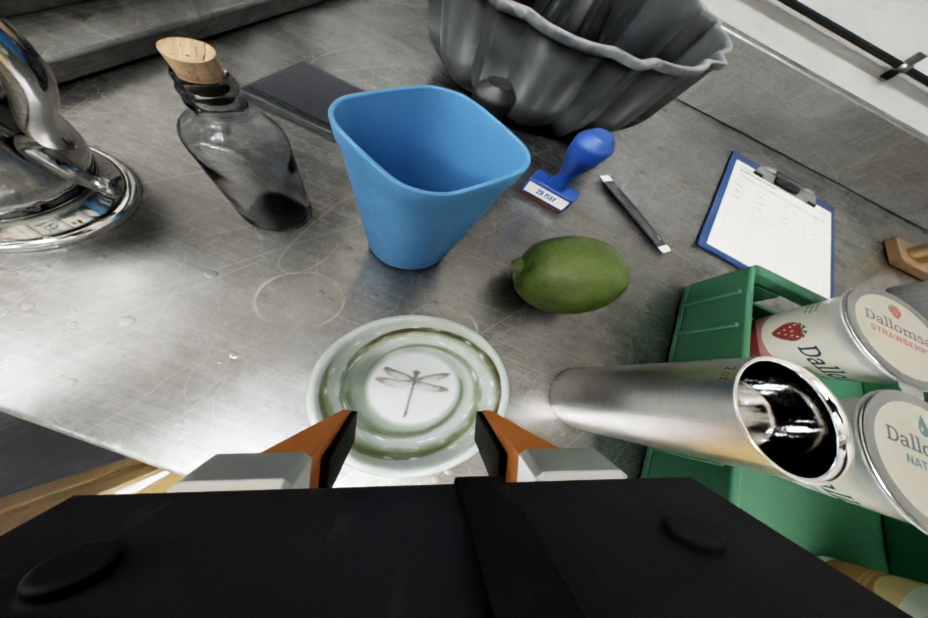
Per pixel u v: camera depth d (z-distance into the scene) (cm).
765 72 34.7
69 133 13.2
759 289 22.0
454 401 15.8
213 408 13.8
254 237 17.6
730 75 36.1
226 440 13.4
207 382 14.1
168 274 15.6
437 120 13.3
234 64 22.7
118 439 12.5
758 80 35.6
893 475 11.8
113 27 19.4
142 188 17.1
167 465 12.6
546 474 5.5
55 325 13.5
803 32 34.8
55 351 13.2
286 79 21.9
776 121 38.4
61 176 12.7
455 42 22.7
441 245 15.5
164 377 13.8
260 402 14.3
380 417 14.6
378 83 26.0
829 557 17.6
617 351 20.8
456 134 13.7
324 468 6.9
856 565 16.5
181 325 14.8
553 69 20.6
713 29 25.9
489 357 16.0
